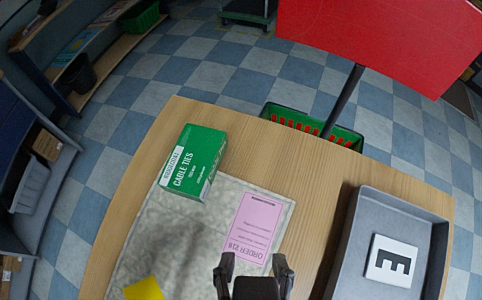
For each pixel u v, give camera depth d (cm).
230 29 161.4
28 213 87.5
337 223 33.1
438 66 20.0
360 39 22.2
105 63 136.1
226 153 35.7
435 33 16.3
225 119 37.8
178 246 30.1
